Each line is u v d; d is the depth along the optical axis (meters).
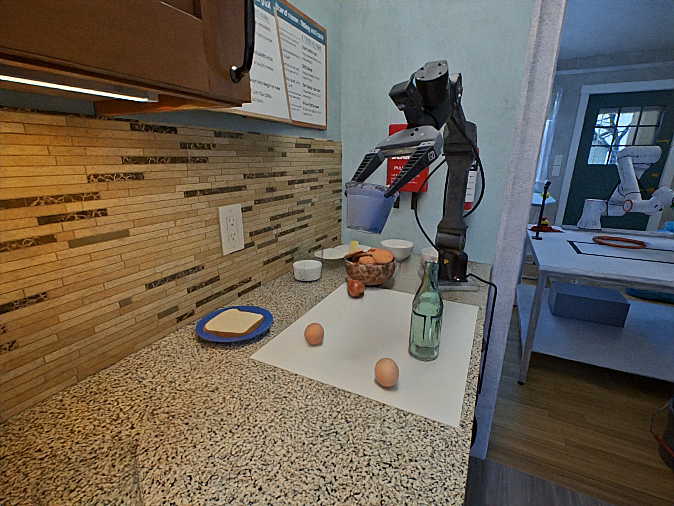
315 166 1.196
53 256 0.513
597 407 1.762
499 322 1.262
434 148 0.527
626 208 2.083
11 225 0.463
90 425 0.479
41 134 0.480
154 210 0.654
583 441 1.550
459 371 0.605
